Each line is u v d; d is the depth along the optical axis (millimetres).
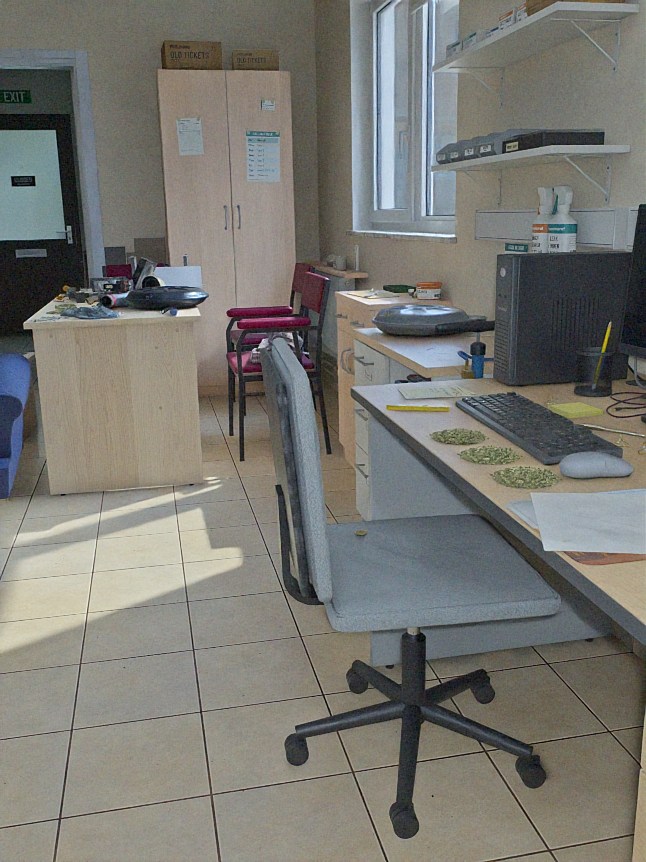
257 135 5089
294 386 1381
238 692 2060
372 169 4661
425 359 2309
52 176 8380
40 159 8319
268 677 2124
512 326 1882
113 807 1668
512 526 1116
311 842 1563
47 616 2477
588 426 1539
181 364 3512
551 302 1884
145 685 2100
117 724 1941
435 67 2735
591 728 1885
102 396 3483
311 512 1438
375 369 2697
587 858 1509
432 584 1575
